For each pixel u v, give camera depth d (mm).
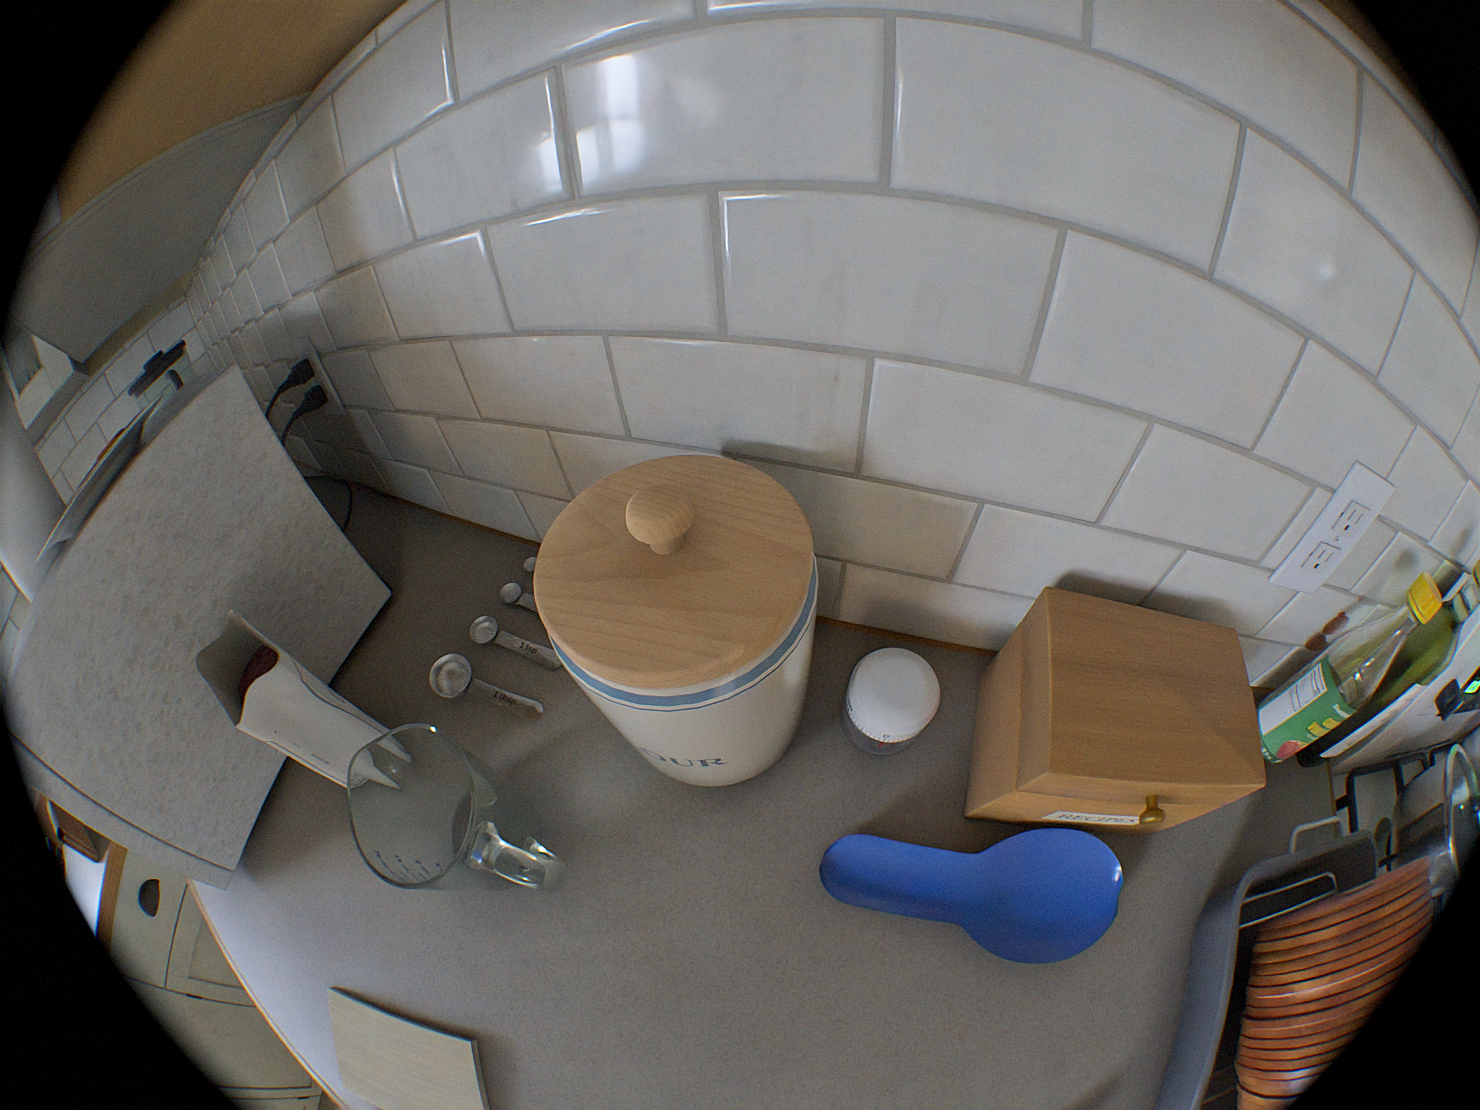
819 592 351
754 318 211
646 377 256
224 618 190
